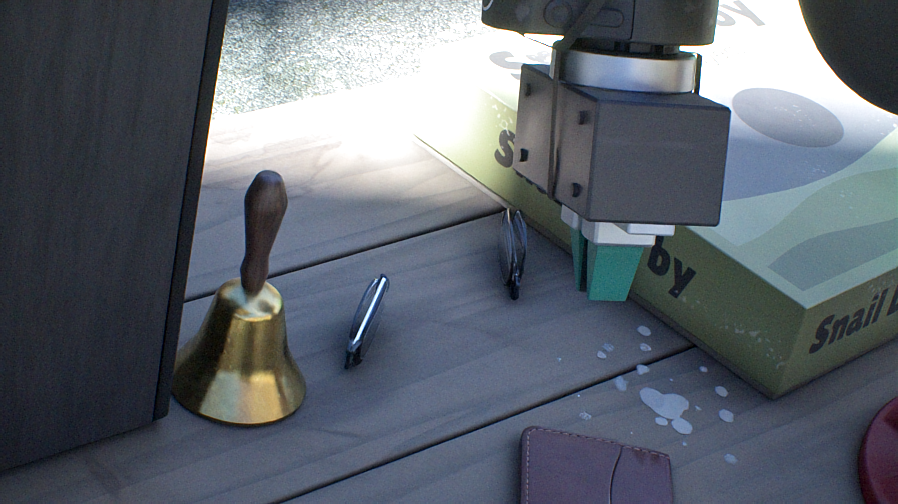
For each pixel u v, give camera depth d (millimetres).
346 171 1145
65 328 835
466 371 1002
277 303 924
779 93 1208
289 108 1195
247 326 915
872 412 1045
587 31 841
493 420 975
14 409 840
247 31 2916
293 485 898
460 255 1094
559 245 1122
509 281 1068
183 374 932
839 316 1034
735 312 1035
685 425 1000
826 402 1044
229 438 917
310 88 2804
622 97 832
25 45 740
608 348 1045
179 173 833
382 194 1132
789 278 1022
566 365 1025
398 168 1160
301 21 2979
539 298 1074
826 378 1064
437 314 1040
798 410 1033
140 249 841
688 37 847
